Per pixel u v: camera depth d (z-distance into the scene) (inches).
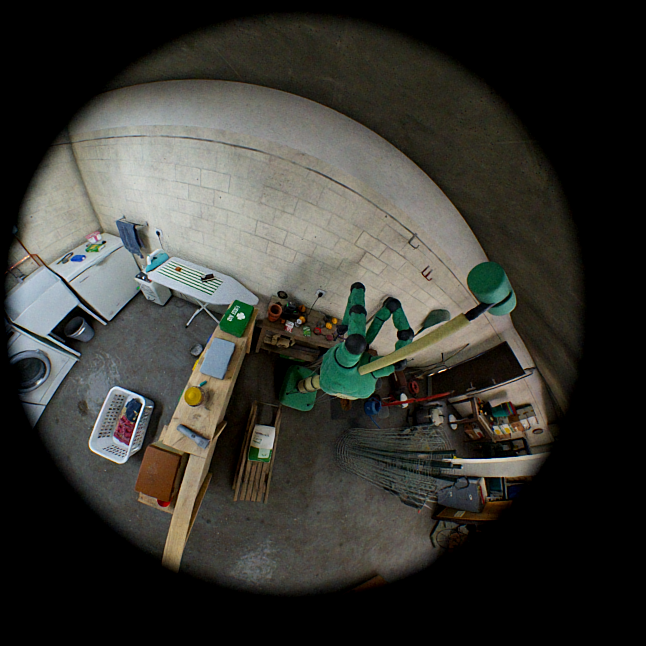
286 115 16.36
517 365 34.86
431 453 23.75
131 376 36.17
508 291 7.52
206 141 19.58
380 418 65.07
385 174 22.04
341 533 21.95
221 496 24.80
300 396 55.48
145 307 55.67
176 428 15.68
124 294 47.55
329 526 24.06
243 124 17.60
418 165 18.32
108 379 30.07
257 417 49.04
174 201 30.27
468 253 28.41
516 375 32.79
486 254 25.69
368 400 69.14
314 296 53.82
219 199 30.53
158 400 36.90
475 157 7.06
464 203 17.30
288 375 60.97
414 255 34.44
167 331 54.96
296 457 42.55
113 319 43.33
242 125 17.74
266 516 23.89
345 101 11.48
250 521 21.29
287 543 17.56
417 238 30.65
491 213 12.33
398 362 25.92
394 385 82.29
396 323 27.31
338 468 42.63
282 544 17.04
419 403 79.11
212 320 69.31
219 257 45.31
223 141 20.01
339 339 53.98
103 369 30.64
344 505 31.07
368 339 32.21
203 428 17.68
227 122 17.00
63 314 19.21
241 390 53.96
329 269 43.81
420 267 36.72
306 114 16.00
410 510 28.36
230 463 33.88
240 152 22.08
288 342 63.04
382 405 65.23
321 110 15.15
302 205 30.66
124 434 22.23
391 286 44.50
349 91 9.11
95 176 18.28
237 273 50.06
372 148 18.87
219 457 33.94
